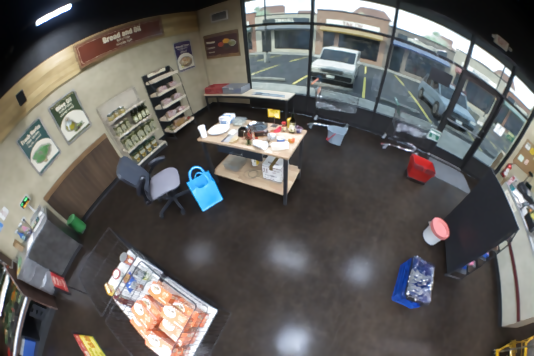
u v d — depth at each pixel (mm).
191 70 3312
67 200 1715
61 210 1615
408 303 1408
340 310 1517
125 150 2540
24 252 738
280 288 1676
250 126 2018
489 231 1011
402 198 2344
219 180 2597
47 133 1014
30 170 871
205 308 1184
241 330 1424
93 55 1126
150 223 2144
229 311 1525
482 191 1218
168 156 3087
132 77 2106
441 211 2181
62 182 1550
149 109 2842
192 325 955
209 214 2225
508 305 880
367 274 1719
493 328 931
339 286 1664
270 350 1313
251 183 2234
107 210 2303
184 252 1902
